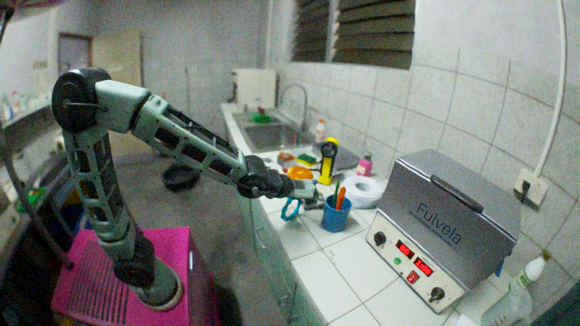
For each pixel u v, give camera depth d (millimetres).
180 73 2276
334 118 1202
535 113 229
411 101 683
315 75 1322
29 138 422
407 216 374
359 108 982
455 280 240
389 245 424
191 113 2607
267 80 1864
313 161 941
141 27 1676
